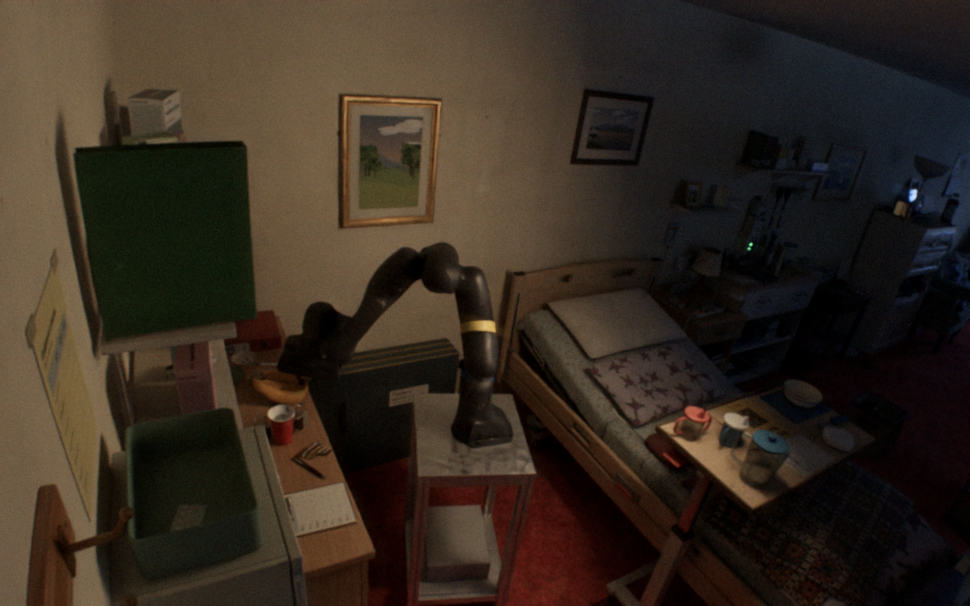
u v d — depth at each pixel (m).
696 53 2.834
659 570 1.992
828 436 1.897
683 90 2.909
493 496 2.388
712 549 1.972
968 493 2.829
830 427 1.946
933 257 4.647
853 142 3.998
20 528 0.398
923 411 4.055
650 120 2.891
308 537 1.382
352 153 2.183
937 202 5.368
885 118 4.090
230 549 0.745
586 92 2.589
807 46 3.246
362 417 2.609
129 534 0.665
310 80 1.984
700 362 2.921
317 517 1.438
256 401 1.819
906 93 4.096
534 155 2.630
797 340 4.170
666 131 2.985
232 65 1.828
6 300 0.455
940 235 4.505
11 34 0.497
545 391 2.711
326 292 2.418
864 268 4.779
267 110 1.957
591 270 3.029
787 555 1.736
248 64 1.853
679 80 2.863
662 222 3.312
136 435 0.850
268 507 0.849
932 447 3.627
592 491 2.868
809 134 3.662
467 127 2.389
